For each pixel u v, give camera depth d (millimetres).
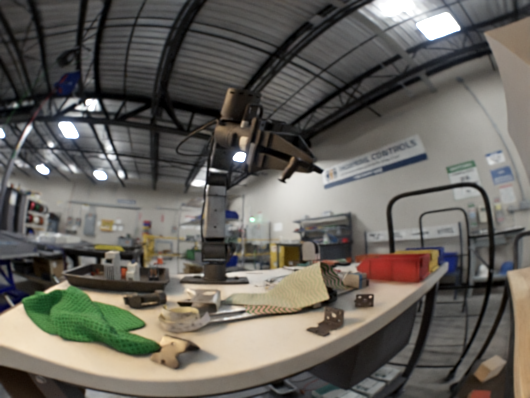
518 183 1156
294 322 234
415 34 1278
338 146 4011
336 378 324
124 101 2610
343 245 3230
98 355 71
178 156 5830
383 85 2212
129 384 52
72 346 59
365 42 1632
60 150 3710
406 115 2649
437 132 2207
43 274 973
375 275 463
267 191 6449
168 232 8100
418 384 336
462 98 1715
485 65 1000
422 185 2439
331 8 1174
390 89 2762
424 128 2391
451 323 910
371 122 3292
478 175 1701
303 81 2844
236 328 211
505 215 1326
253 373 115
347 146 3793
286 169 220
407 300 285
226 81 2765
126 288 299
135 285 310
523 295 128
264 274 634
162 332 170
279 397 388
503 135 1272
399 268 412
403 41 1533
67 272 243
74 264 1075
